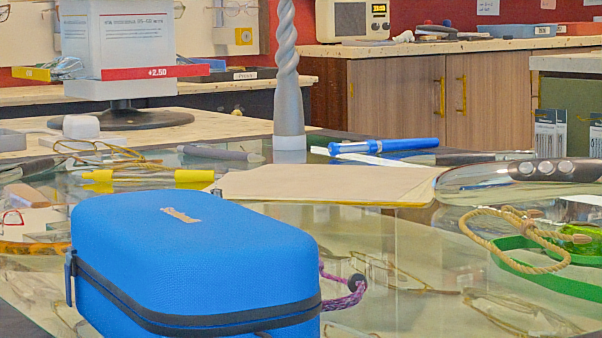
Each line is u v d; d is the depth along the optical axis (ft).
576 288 1.859
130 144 4.200
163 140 4.306
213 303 1.409
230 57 10.947
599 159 2.625
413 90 10.840
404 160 3.412
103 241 1.620
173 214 1.674
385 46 10.553
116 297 1.580
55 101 8.929
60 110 8.975
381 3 11.368
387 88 10.665
